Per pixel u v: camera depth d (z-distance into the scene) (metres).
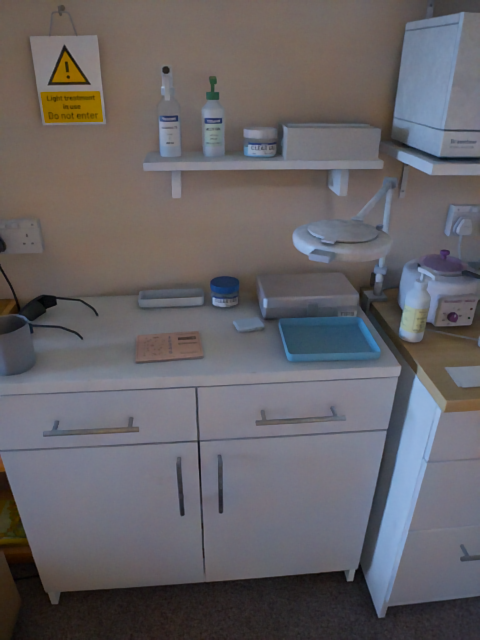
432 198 1.337
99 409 1.038
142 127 1.183
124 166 1.223
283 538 1.297
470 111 0.936
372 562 1.392
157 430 1.080
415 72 1.054
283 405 1.079
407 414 1.127
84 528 1.210
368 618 1.349
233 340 1.148
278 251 1.371
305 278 1.322
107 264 1.342
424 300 1.089
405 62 1.101
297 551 1.330
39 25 1.059
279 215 1.321
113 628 1.319
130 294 1.392
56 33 1.070
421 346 1.129
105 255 1.330
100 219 1.281
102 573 1.301
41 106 1.117
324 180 1.287
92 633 1.306
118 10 1.060
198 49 1.113
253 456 1.143
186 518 1.225
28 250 1.268
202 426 1.086
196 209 1.293
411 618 1.348
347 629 1.322
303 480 1.198
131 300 1.336
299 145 1.084
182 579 1.343
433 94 0.981
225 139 1.214
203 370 1.036
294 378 1.044
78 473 1.120
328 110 1.203
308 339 1.149
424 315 1.108
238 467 1.156
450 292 1.165
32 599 1.388
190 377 1.018
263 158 1.116
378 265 1.318
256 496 1.209
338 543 1.330
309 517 1.266
